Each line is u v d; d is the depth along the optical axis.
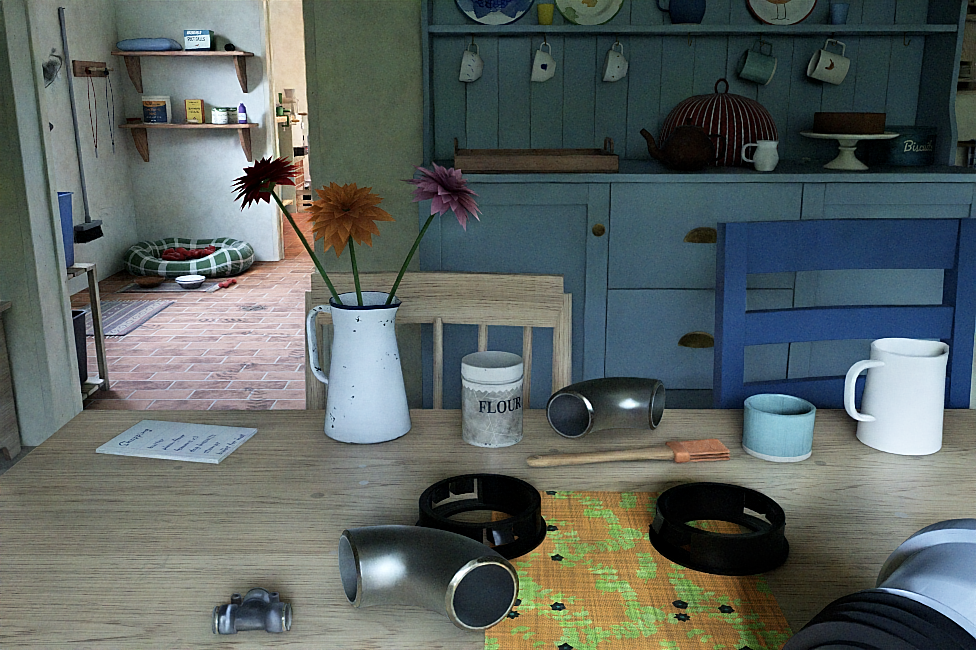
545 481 0.886
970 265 1.383
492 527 0.728
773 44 2.658
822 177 2.305
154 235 6.141
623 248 2.362
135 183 6.053
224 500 0.846
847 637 0.457
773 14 2.596
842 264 1.386
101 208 5.573
